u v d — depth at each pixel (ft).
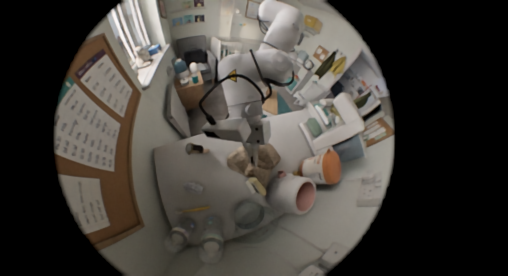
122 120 0.601
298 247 0.276
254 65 0.411
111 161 0.391
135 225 0.333
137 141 0.859
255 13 2.281
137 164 0.759
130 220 0.320
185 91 3.126
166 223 0.754
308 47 3.051
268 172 0.850
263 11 0.299
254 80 0.474
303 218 0.597
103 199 0.195
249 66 0.419
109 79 0.349
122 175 0.470
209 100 5.020
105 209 0.170
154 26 1.172
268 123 0.583
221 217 0.833
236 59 0.416
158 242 0.432
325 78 3.236
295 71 5.042
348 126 0.495
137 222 0.373
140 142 0.917
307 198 0.592
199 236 0.703
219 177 1.019
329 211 0.401
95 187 0.170
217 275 0.218
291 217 0.744
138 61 1.093
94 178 0.187
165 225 0.714
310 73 3.878
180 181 0.963
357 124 0.362
